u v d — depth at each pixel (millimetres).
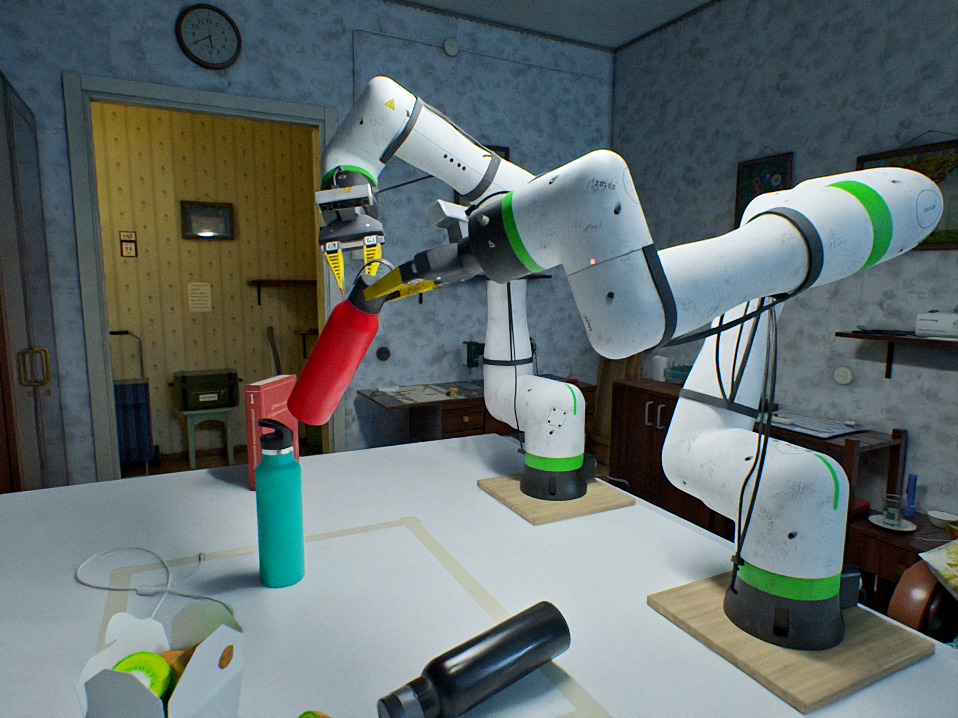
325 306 3012
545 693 727
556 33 3399
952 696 725
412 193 3150
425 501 1353
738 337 872
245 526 1213
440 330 3324
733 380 908
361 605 921
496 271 733
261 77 2746
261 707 701
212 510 1296
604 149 3687
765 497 800
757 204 979
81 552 1095
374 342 3155
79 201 2477
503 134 3354
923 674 765
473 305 3401
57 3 2372
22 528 1199
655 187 3399
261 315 4509
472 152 1126
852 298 2469
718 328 749
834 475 774
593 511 1282
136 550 1104
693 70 3114
